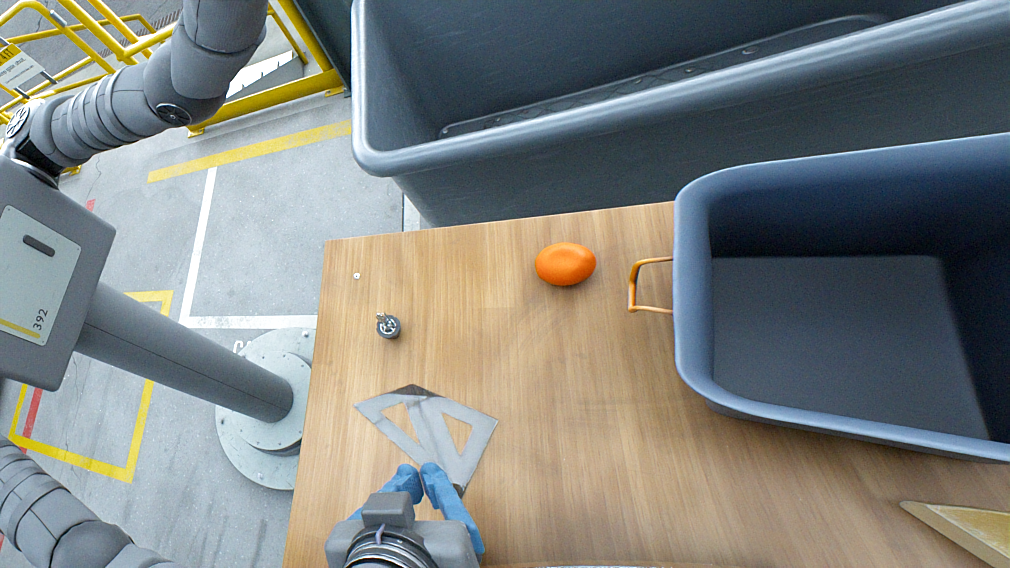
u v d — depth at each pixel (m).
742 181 0.392
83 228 0.836
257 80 3.111
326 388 0.693
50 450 2.315
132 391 2.109
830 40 0.598
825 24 1.004
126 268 2.456
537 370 0.522
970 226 0.386
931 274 0.410
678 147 0.767
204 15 0.386
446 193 1.015
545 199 0.962
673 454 0.438
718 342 0.445
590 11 1.039
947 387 0.389
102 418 2.167
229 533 1.555
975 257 0.391
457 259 0.630
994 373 0.377
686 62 1.093
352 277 0.732
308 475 0.660
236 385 1.234
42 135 0.736
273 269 1.856
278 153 2.058
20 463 0.608
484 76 1.239
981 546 0.358
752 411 0.341
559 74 1.178
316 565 0.603
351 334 0.699
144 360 1.019
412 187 1.022
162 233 2.373
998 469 0.375
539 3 1.046
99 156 3.054
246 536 1.512
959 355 0.392
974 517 0.357
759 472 0.412
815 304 0.427
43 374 0.803
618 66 1.129
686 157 0.787
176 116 0.528
